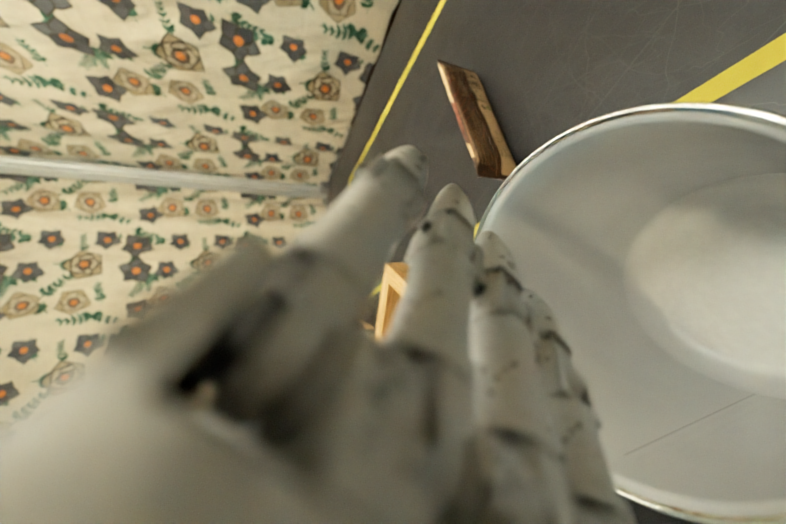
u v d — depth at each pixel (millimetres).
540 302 88
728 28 183
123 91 734
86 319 855
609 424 132
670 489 91
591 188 159
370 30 666
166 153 969
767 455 101
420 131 530
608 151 126
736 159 134
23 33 587
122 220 966
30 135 832
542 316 81
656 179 162
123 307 896
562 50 283
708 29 191
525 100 322
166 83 734
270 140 950
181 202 1047
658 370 181
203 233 1059
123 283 916
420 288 50
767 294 169
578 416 58
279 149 1022
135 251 956
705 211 192
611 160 135
